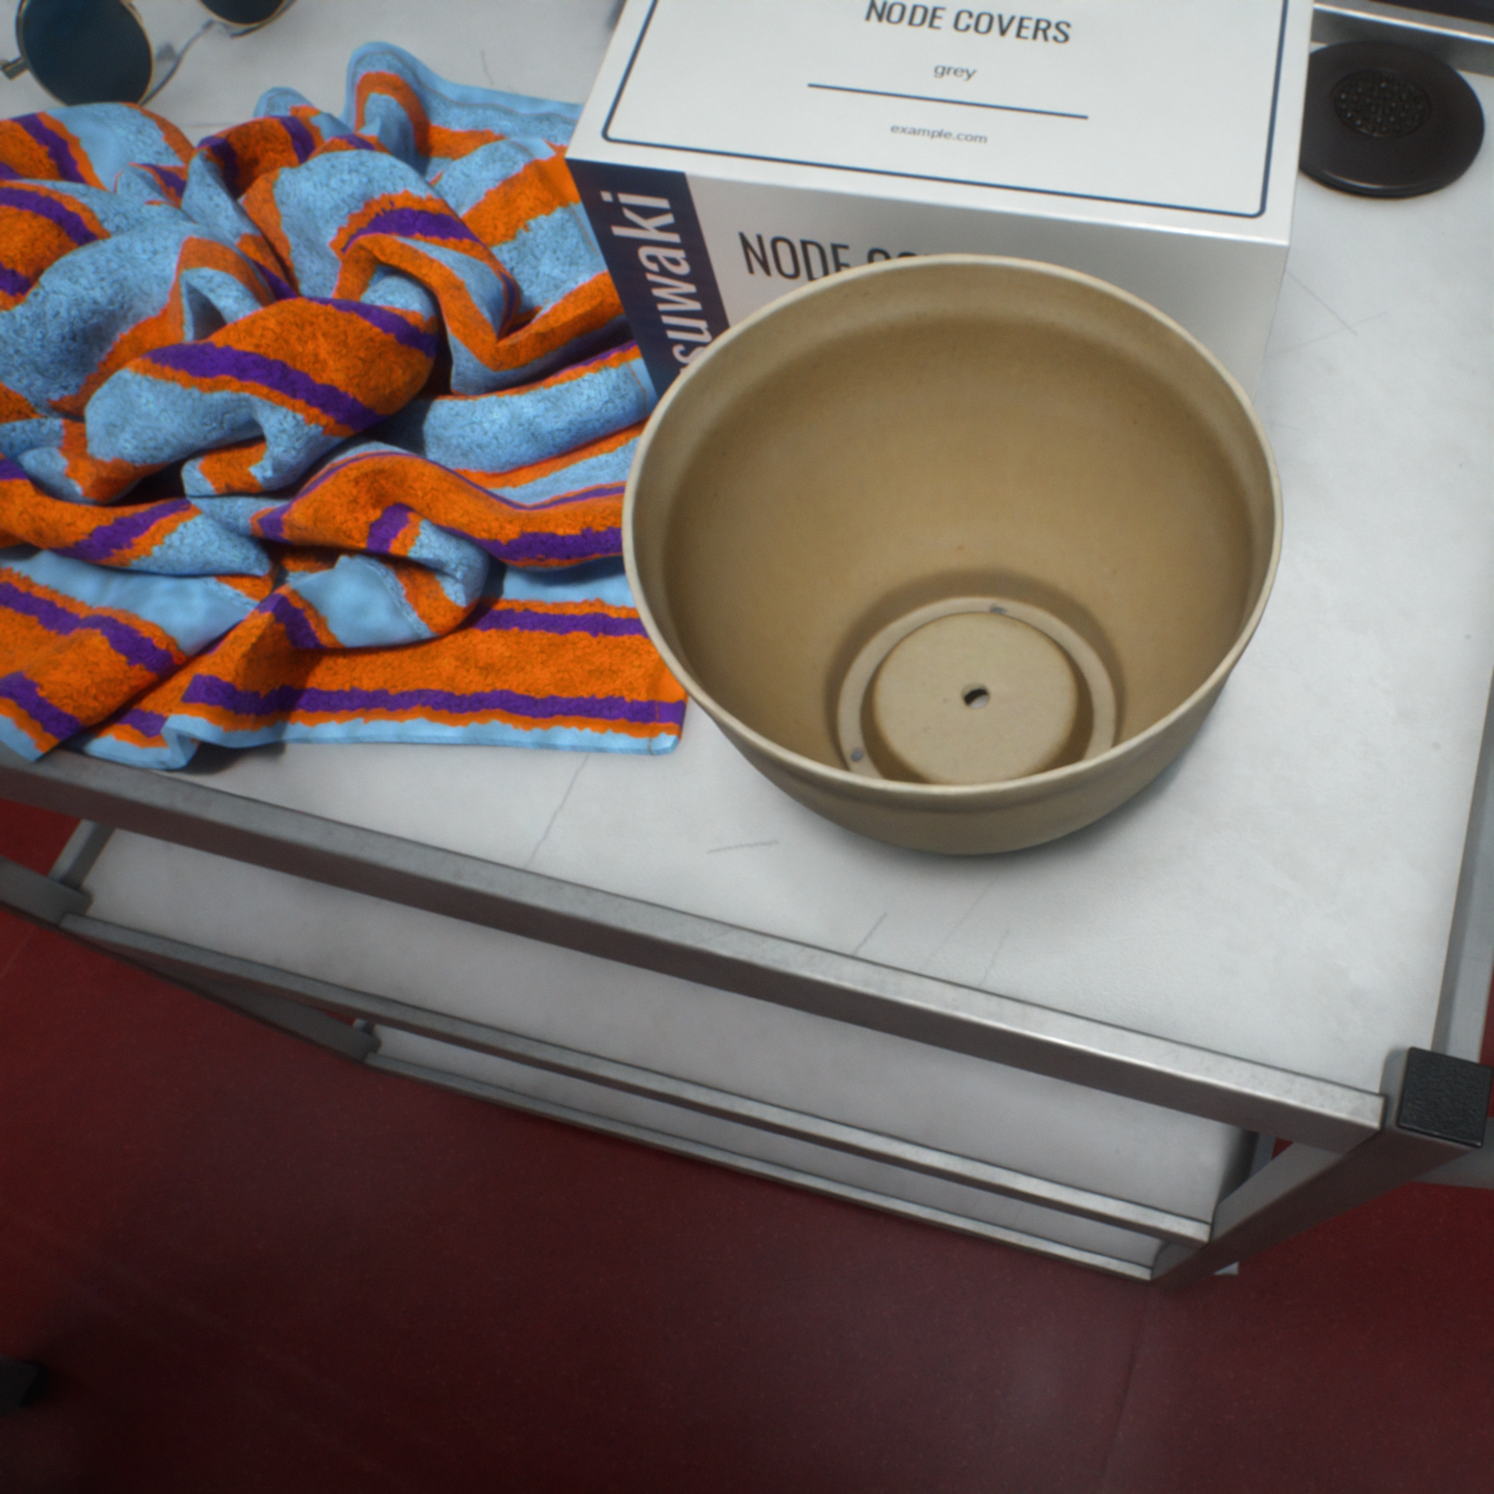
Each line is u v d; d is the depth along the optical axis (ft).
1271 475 0.945
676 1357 3.651
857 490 1.182
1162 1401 3.631
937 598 1.292
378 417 1.224
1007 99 1.077
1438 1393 3.652
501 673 1.259
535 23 1.633
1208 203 1.036
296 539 1.192
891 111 1.069
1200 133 1.066
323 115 1.396
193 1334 3.651
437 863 1.148
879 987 1.112
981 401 1.143
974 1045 1.183
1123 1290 3.742
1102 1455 3.575
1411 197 1.546
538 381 1.304
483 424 1.287
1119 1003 1.158
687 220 1.085
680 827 1.216
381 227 1.315
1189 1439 3.594
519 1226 3.779
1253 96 1.084
